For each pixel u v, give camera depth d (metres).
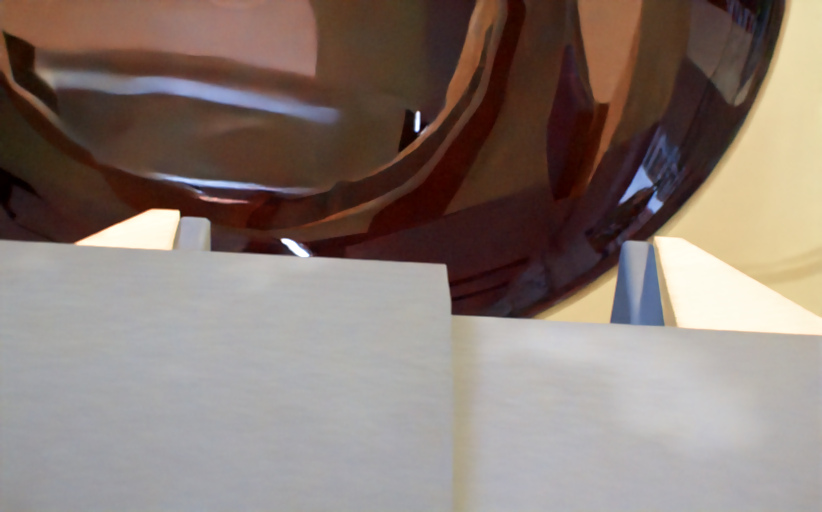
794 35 0.318
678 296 0.112
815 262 0.338
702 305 0.111
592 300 0.346
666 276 0.115
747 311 0.111
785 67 0.321
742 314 0.110
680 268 0.116
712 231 0.337
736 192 0.333
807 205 0.333
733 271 0.116
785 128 0.326
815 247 0.337
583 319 0.348
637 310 0.114
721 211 0.335
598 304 0.346
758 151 0.329
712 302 0.112
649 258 0.119
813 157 0.329
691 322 0.109
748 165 0.330
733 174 0.331
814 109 0.324
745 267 0.340
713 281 0.115
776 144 0.328
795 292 0.342
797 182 0.331
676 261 0.117
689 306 0.111
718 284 0.114
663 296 0.115
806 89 0.323
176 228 0.120
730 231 0.337
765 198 0.333
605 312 0.347
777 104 0.324
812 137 0.327
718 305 0.111
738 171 0.331
